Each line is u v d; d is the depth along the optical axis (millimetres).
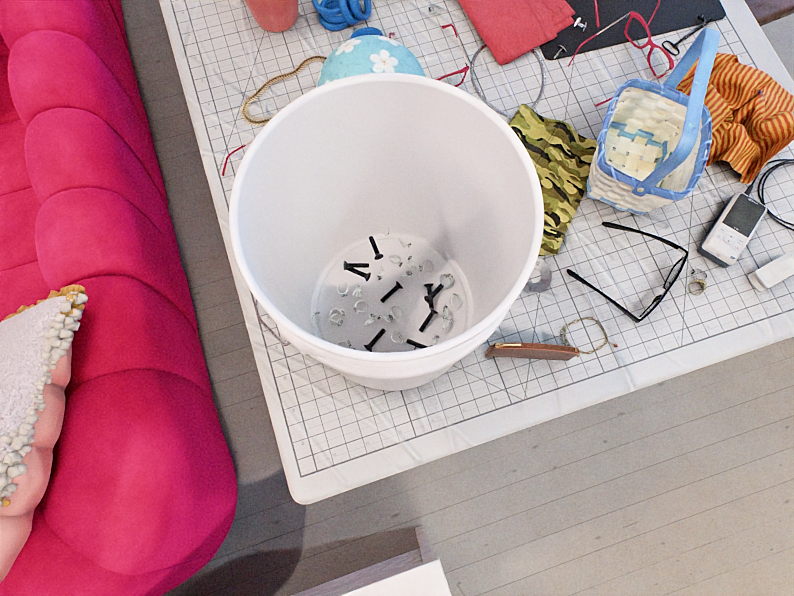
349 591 962
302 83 1016
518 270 572
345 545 1671
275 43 1039
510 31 1027
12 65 1367
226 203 948
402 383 762
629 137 981
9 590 1027
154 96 2096
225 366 1816
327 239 855
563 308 903
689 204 956
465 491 1716
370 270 911
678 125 932
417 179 766
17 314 1164
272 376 868
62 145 1299
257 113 997
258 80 1016
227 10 1058
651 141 975
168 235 1693
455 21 1056
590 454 1750
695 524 1697
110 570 1078
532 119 993
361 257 917
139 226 1366
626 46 1044
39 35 1382
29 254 1520
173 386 1276
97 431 1108
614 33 1048
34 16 1399
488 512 1700
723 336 892
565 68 1029
